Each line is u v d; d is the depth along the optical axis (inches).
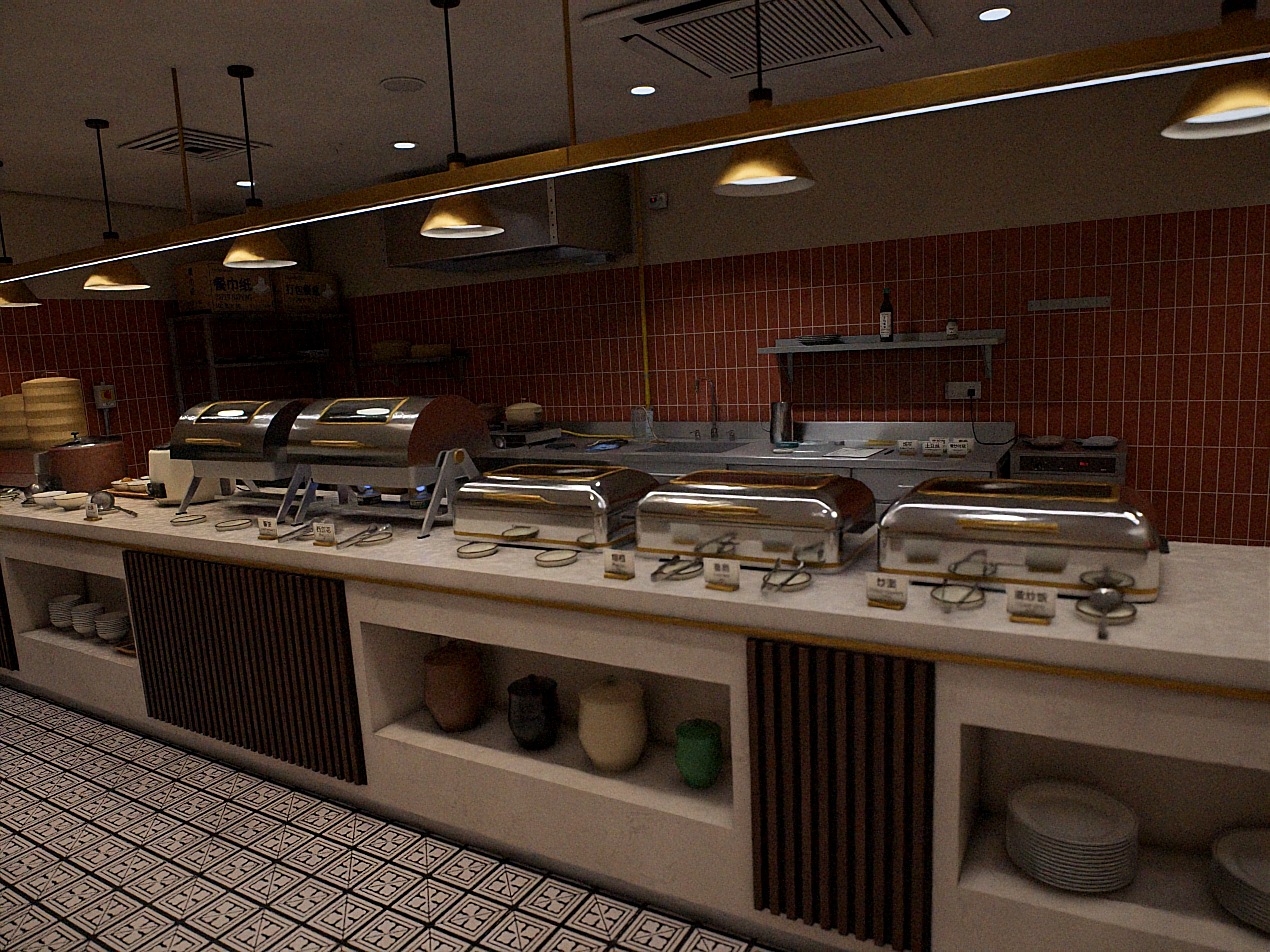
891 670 66.91
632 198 197.57
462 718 99.13
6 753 125.59
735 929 80.22
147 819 105.42
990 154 158.22
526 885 89.10
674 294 196.14
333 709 102.61
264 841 99.54
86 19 97.68
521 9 103.97
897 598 69.06
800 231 178.94
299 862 95.00
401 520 117.45
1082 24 117.71
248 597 107.77
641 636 78.78
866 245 172.55
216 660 114.22
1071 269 154.56
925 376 170.88
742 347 189.81
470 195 100.22
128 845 99.65
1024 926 64.95
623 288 202.65
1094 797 70.15
